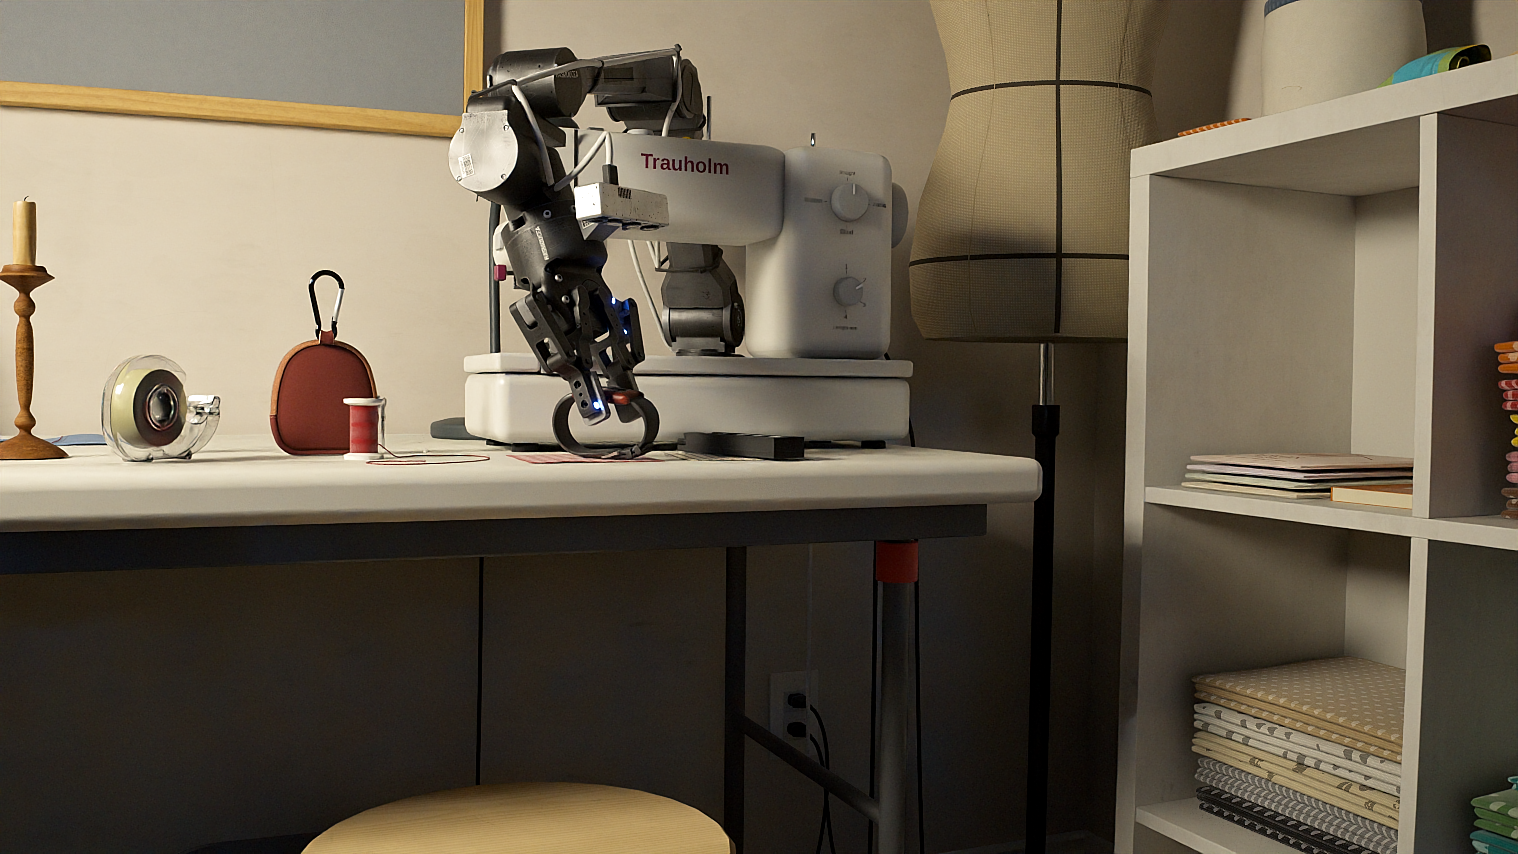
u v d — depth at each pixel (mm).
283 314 1406
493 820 961
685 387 1111
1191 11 1653
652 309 1410
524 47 1501
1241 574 1332
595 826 952
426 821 956
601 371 1081
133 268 1344
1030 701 1541
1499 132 984
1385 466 1176
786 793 1674
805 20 1644
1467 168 970
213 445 1125
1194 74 1650
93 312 1330
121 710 1354
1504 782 1016
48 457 896
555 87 968
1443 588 976
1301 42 1224
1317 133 1062
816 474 976
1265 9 1283
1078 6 1419
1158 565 1287
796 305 1182
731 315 1398
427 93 1440
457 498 869
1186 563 1302
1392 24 1195
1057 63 1432
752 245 1260
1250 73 1557
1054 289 1411
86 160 1321
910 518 1044
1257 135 1127
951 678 1768
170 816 1377
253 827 1412
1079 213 1409
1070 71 1433
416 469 864
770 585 1654
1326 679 1246
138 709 1361
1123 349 1792
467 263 1485
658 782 1602
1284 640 1361
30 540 792
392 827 941
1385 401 1346
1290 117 1090
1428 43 1314
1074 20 1423
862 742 1716
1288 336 1347
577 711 1557
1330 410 1375
